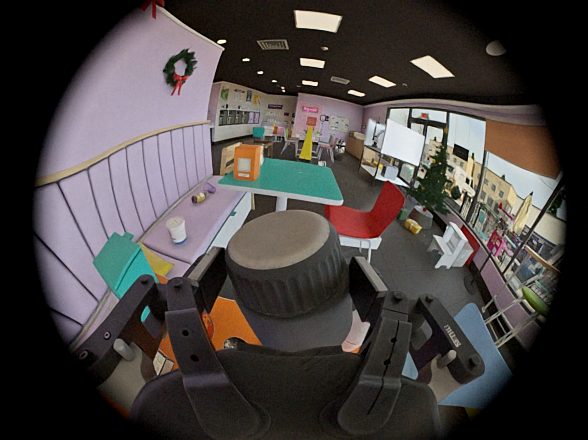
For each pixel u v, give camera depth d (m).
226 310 0.302
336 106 7.428
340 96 6.857
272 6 0.523
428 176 2.186
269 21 0.914
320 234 0.085
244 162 0.875
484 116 0.755
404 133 3.023
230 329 0.266
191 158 1.260
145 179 0.727
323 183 1.039
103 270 0.089
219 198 1.305
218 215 1.102
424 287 1.304
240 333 0.264
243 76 4.446
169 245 0.767
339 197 0.891
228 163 3.757
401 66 1.623
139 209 0.697
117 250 0.136
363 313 0.074
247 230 0.100
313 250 0.077
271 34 1.404
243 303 0.087
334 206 1.461
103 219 0.346
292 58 2.751
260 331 0.087
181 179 1.166
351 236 1.123
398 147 3.217
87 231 0.209
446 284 1.309
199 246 0.826
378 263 1.588
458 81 0.780
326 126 8.048
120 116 0.308
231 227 1.358
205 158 1.515
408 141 3.108
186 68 0.655
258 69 3.713
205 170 1.570
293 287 0.071
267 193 0.849
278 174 1.066
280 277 0.069
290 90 7.319
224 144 6.122
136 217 0.669
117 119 0.294
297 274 0.070
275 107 8.871
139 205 0.694
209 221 1.028
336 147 5.513
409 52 0.957
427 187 2.077
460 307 0.955
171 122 0.905
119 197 0.487
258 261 0.074
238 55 2.311
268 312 0.078
